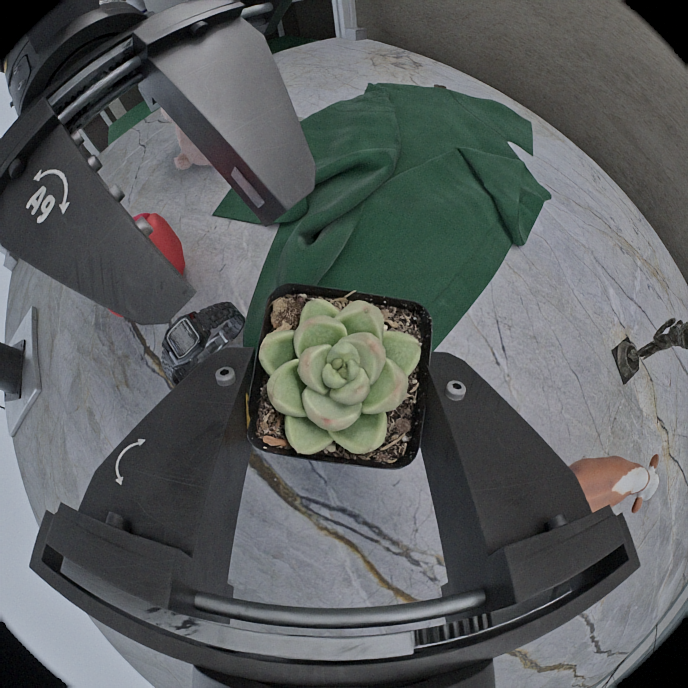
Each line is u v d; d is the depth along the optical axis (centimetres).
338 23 40.4
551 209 24.6
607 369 19.4
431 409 8.8
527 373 20.2
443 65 36.8
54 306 26.7
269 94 6.0
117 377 22.7
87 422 21.6
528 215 23.4
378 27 43.2
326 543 17.8
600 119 23.2
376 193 24.3
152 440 6.3
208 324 19.3
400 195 24.2
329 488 19.1
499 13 19.8
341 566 17.2
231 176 7.7
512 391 19.9
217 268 24.9
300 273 19.9
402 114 30.0
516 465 6.1
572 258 22.8
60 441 21.1
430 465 8.4
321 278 23.2
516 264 22.9
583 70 18.0
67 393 22.8
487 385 8.7
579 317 21.0
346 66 37.1
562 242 23.3
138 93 152.8
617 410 18.1
